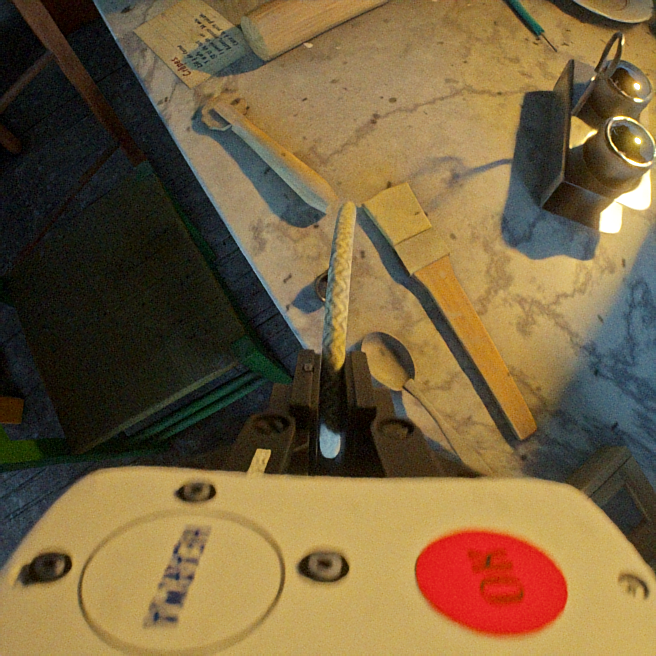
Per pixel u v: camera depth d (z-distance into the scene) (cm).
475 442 28.6
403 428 11.0
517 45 37.1
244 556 5.3
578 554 5.5
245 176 33.4
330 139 34.1
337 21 35.2
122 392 66.1
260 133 32.6
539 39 37.4
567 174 28.5
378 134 34.2
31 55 141.8
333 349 13.8
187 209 122.9
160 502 6.4
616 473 24.9
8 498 102.4
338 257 14.6
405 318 30.7
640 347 30.1
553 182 30.2
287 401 12.7
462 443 27.8
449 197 32.9
